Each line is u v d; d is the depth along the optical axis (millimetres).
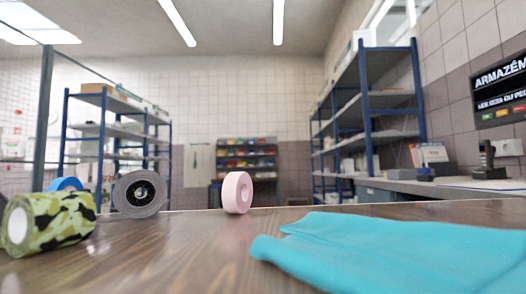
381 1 2652
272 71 5210
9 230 226
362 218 265
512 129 1183
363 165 2536
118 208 375
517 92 850
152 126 4998
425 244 197
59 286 159
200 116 5049
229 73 5180
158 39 4539
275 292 141
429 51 1783
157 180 407
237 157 4948
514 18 1157
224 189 388
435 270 148
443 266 154
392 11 3329
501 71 906
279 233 273
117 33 4303
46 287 158
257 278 160
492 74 944
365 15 2947
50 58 2597
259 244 192
